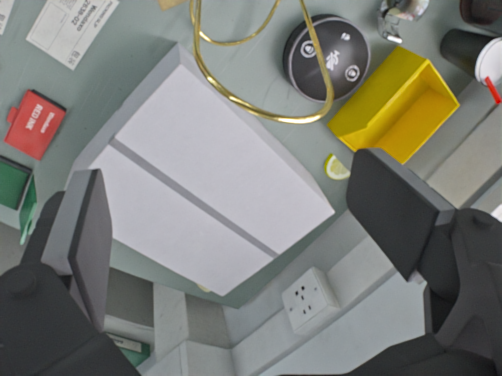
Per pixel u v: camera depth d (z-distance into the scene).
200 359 0.651
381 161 0.091
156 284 0.939
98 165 0.377
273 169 0.427
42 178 0.481
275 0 0.398
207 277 0.526
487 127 0.464
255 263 0.528
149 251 0.470
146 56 0.411
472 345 0.051
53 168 0.476
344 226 0.659
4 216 0.506
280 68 0.455
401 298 0.500
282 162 0.423
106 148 0.367
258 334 0.681
